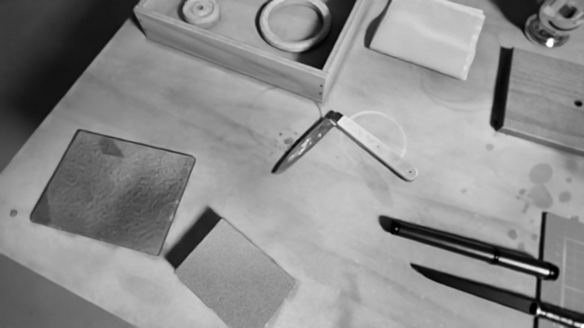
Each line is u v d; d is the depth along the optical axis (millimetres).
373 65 437
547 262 322
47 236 354
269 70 400
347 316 322
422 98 417
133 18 472
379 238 350
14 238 353
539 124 387
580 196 366
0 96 1455
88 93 423
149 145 394
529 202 364
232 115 409
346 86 425
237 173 380
